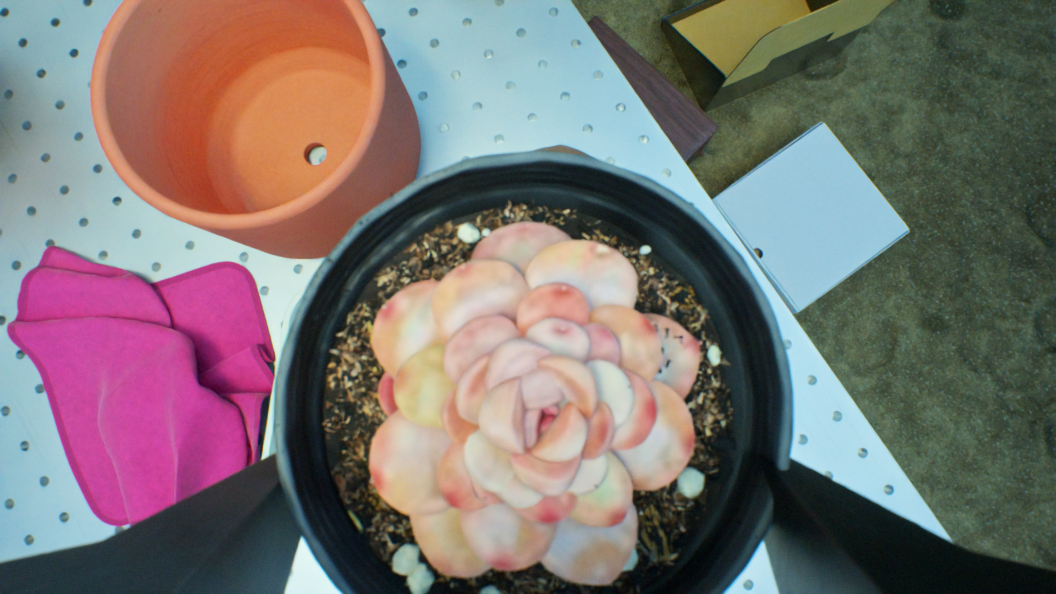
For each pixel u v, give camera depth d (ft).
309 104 1.380
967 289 4.247
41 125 1.430
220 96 1.331
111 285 1.324
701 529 0.417
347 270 0.397
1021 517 4.100
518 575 0.394
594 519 0.365
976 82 4.378
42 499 1.350
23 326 1.320
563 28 1.413
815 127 4.200
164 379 1.260
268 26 1.249
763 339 0.401
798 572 0.342
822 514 0.327
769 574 1.290
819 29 3.640
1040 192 4.293
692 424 0.387
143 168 1.061
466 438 0.367
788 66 4.173
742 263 0.392
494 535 0.363
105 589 0.261
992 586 0.266
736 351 0.427
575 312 0.372
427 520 0.380
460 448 0.365
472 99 1.404
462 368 0.362
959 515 4.113
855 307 4.259
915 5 4.443
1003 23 4.411
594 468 0.362
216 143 1.348
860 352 4.230
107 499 1.340
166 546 0.294
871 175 4.340
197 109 1.281
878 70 4.408
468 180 0.402
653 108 3.864
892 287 4.264
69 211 1.409
